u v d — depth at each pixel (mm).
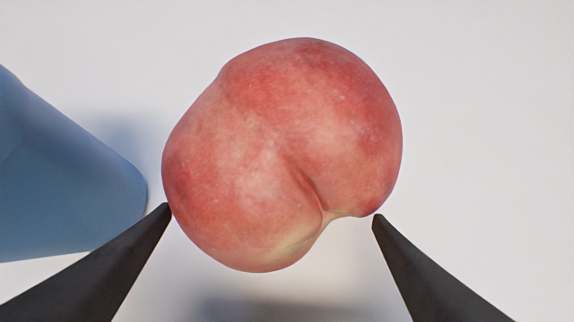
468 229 153
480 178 161
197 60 193
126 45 199
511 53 186
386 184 94
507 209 156
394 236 104
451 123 172
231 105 92
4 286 153
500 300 142
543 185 159
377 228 117
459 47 189
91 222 121
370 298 144
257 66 93
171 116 181
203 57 194
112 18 207
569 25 191
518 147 166
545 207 155
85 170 106
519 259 148
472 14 197
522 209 155
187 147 93
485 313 70
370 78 95
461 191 159
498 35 191
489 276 146
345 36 195
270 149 86
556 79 179
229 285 149
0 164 76
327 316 142
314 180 89
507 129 170
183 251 155
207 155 89
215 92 99
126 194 137
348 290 146
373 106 90
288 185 88
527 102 175
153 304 147
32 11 212
